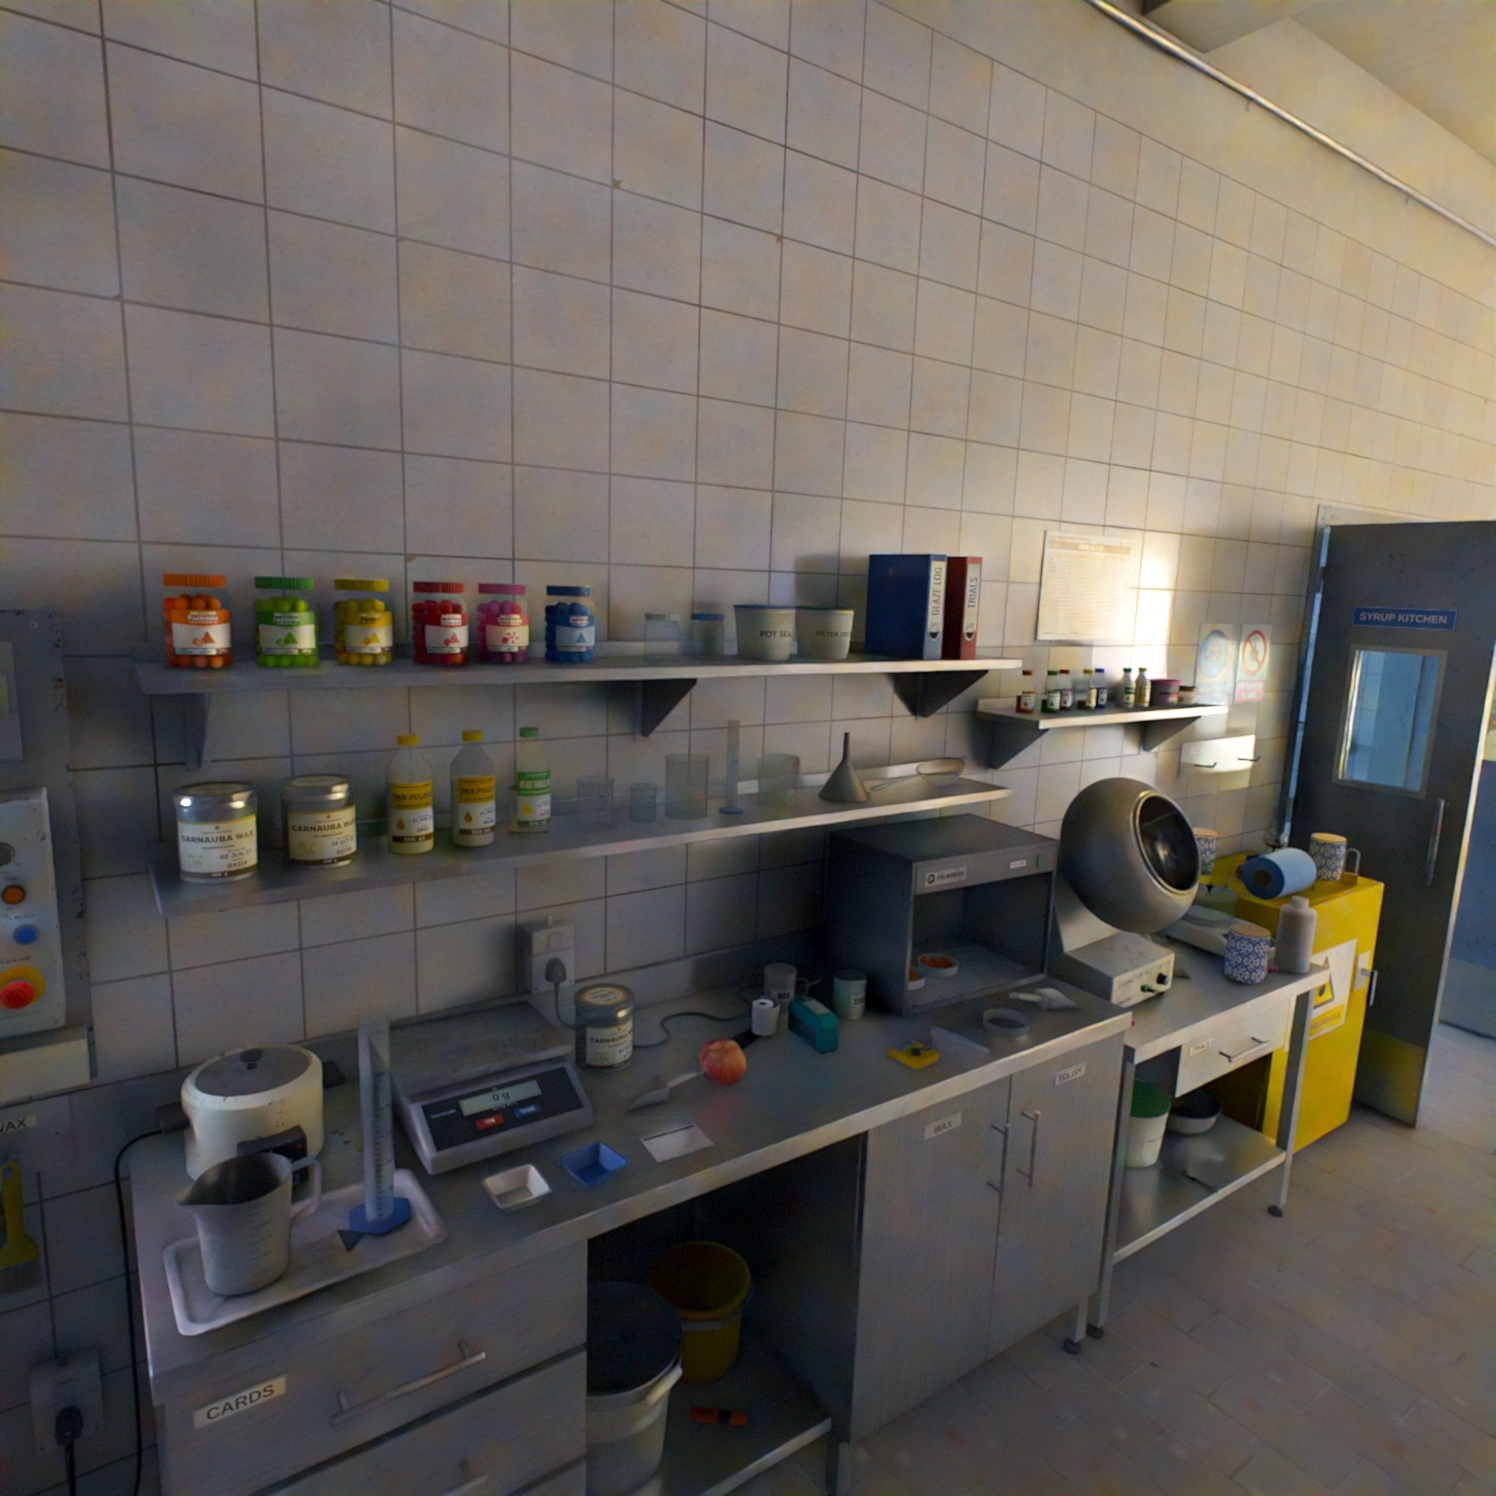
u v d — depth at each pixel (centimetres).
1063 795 292.1
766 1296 209.9
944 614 224.4
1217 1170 278.2
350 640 153.9
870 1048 199.3
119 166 140.2
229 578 156.6
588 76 176.8
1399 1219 294.1
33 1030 139.4
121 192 140.9
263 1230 124.8
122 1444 168.4
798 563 221.5
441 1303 133.3
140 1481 171.1
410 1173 149.0
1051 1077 208.6
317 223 155.7
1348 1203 301.1
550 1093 165.4
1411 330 370.1
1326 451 348.3
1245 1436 215.7
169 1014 161.8
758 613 196.9
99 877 153.1
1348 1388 229.9
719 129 193.1
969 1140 195.6
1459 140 368.4
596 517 191.3
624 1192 149.6
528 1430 145.0
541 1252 140.6
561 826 187.0
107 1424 166.5
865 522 230.9
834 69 206.1
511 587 167.3
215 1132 142.9
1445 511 413.0
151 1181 148.1
